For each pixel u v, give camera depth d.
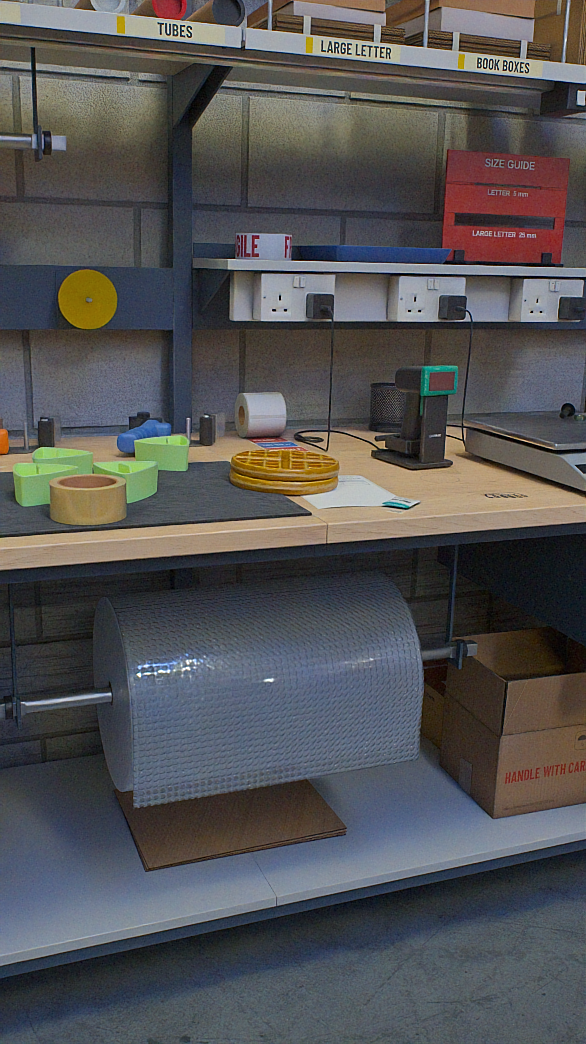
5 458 1.768
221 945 1.885
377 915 1.983
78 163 1.936
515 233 2.107
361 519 1.412
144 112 1.956
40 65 1.868
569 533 1.597
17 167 1.902
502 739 1.919
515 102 2.098
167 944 1.884
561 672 2.213
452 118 2.186
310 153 2.093
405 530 1.434
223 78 1.717
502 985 1.799
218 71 1.735
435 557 2.453
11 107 1.869
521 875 2.125
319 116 2.080
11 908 1.660
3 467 1.693
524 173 2.080
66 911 1.656
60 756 2.228
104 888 1.719
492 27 1.767
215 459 1.806
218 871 1.775
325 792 2.048
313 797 2.004
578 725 1.973
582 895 2.063
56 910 1.658
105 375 2.054
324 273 1.910
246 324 2.062
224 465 1.732
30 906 1.667
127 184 1.978
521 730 1.929
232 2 1.572
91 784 2.055
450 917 1.983
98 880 1.741
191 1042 1.650
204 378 2.132
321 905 1.761
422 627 2.491
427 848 1.861
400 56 1.666
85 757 2.165
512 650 2.157
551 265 2.118
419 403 1.775
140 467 1.523
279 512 1.420
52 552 1.257
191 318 2.018
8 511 1.389
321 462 1.601
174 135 1.918
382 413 2.126
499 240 2.096
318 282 1.860
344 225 2.163
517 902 2.035
